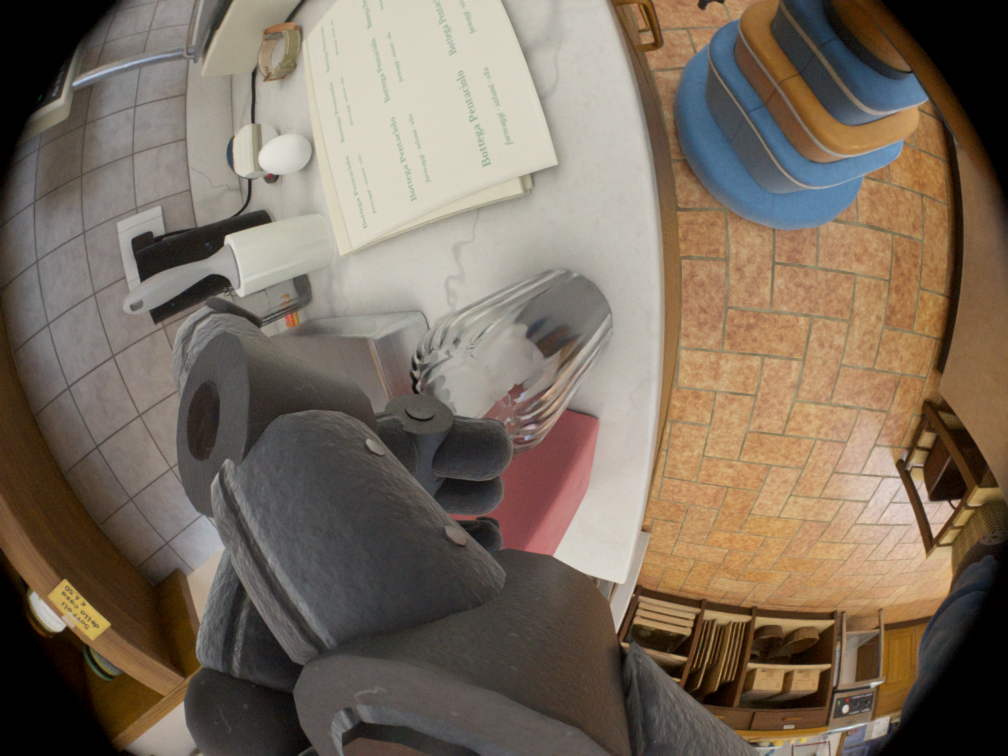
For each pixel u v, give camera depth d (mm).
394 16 111
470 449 66
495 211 176
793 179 309
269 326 455
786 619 1025
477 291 212
